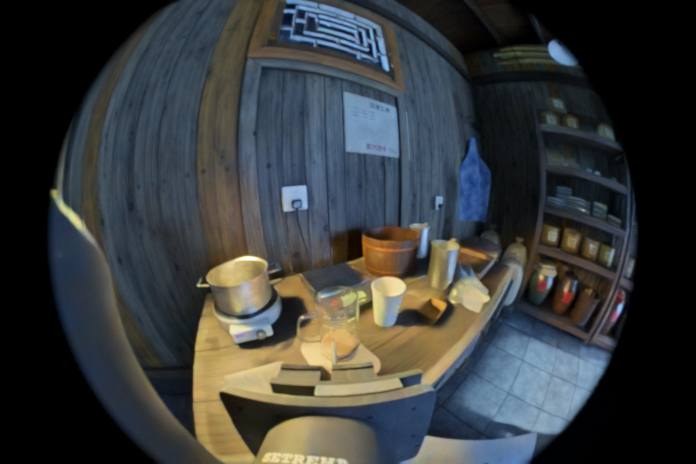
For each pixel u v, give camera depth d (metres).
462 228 1.463
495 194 1.474
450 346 0.307
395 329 0.392
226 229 0.555
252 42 0.347
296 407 0.050
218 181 0.502
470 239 1.084
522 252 1.115
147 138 0.298
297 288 0.594
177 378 0.477
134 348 0.332
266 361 0.298
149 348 0.393
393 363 0.295
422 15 0.620
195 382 0.196
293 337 0.376
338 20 0.453
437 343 0.325
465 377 0.692
